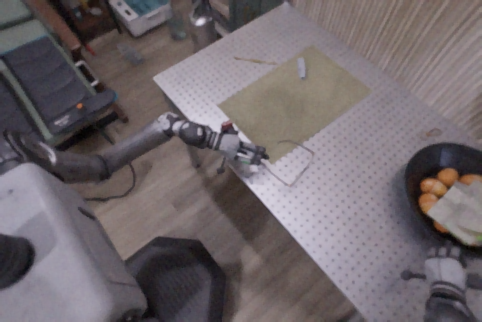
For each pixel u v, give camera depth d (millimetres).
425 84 1006
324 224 855
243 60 1156
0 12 1748
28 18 1805
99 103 1279
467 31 815
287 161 950
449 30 845
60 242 401
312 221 859
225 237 1617
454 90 935
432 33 886
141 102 2054
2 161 504
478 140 970
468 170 895
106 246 515
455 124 1002
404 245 824
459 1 793
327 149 968
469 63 855
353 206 878
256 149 848
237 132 860
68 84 1319
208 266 1330
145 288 1272
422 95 1041
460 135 986
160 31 2380
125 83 2134
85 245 429
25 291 373
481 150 958
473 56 838
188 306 1237
